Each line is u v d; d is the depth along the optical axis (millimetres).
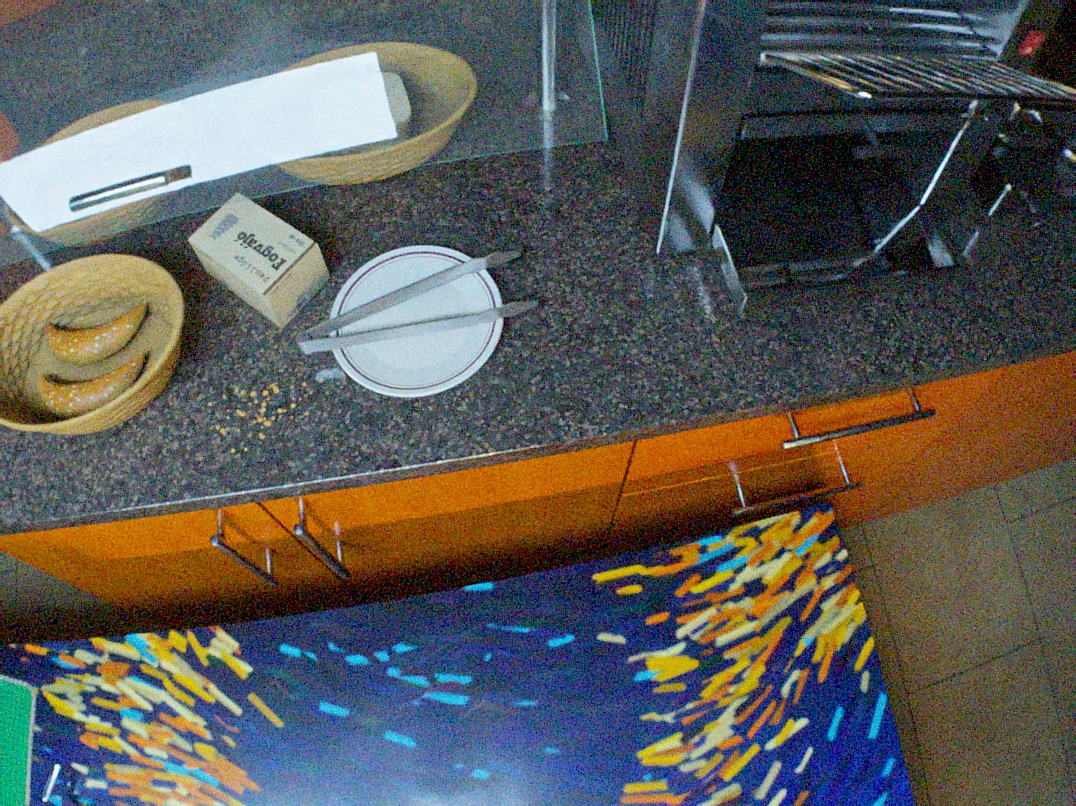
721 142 617
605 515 999
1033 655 1383
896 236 729
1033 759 1270
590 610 776
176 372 718
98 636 1442
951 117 612
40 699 713
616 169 827
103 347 701
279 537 860
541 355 720
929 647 1415
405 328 694
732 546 804
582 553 1163
